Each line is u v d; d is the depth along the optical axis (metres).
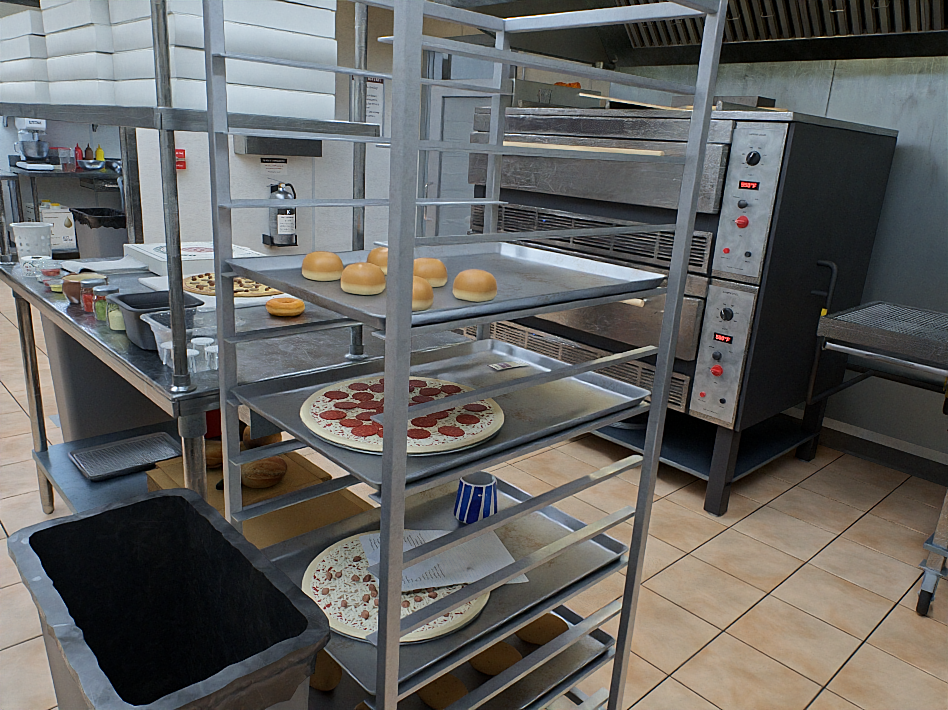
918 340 2.305
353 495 2.180
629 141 2.777
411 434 1.136
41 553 1.119
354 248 1.516
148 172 4.385
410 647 1.188
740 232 2.558
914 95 3.150
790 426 3.467
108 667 1.237
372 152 5.445
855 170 2.824
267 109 1.349
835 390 3.086
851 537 2.787
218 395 1.358
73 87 1.557
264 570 1.049
